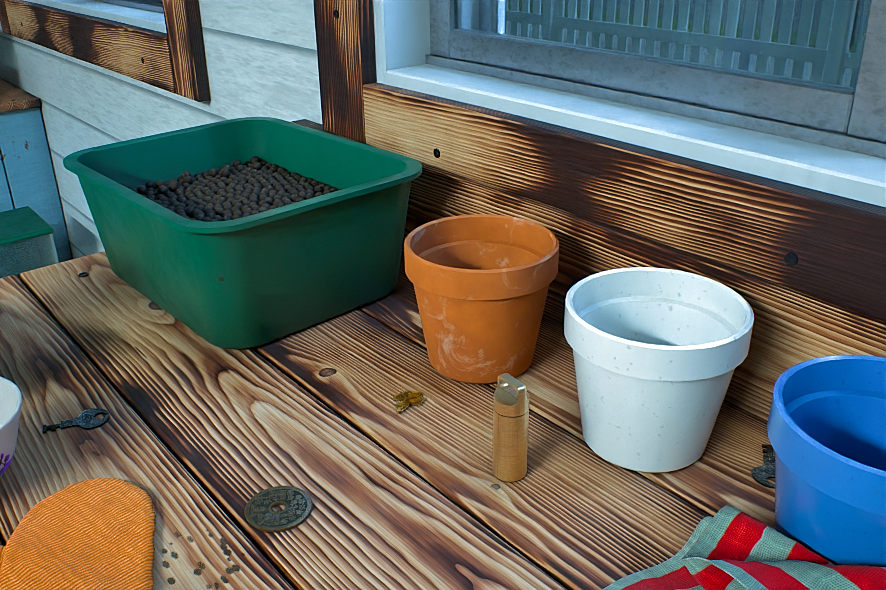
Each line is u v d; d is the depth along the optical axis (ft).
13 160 5.900
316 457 1.637
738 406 1.775
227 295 1.923
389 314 2.203
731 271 1.696
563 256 2.063
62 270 2.509
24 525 1.439
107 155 2.424
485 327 1.775
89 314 2.231
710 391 1.472
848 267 1.516
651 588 1.258
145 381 1.909
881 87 1.604
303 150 2.566
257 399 1.833
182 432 1.721
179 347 2.055
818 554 1.218
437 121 2.332
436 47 2.612
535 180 2.095
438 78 2.426
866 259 1.484
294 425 1.739
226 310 1.946
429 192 2.419
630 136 1.899
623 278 1.697
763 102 1.809
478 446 1.660
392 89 2.487
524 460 1.546
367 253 2.153
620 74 2.089
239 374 1.932
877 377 1.358
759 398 1.727
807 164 1.594
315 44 2.824
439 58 2.592
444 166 2.366
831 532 1.179
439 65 2.602
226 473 1.594
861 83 1.632
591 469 1.585
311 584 1.328
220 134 2.656
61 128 5.643
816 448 1.135
